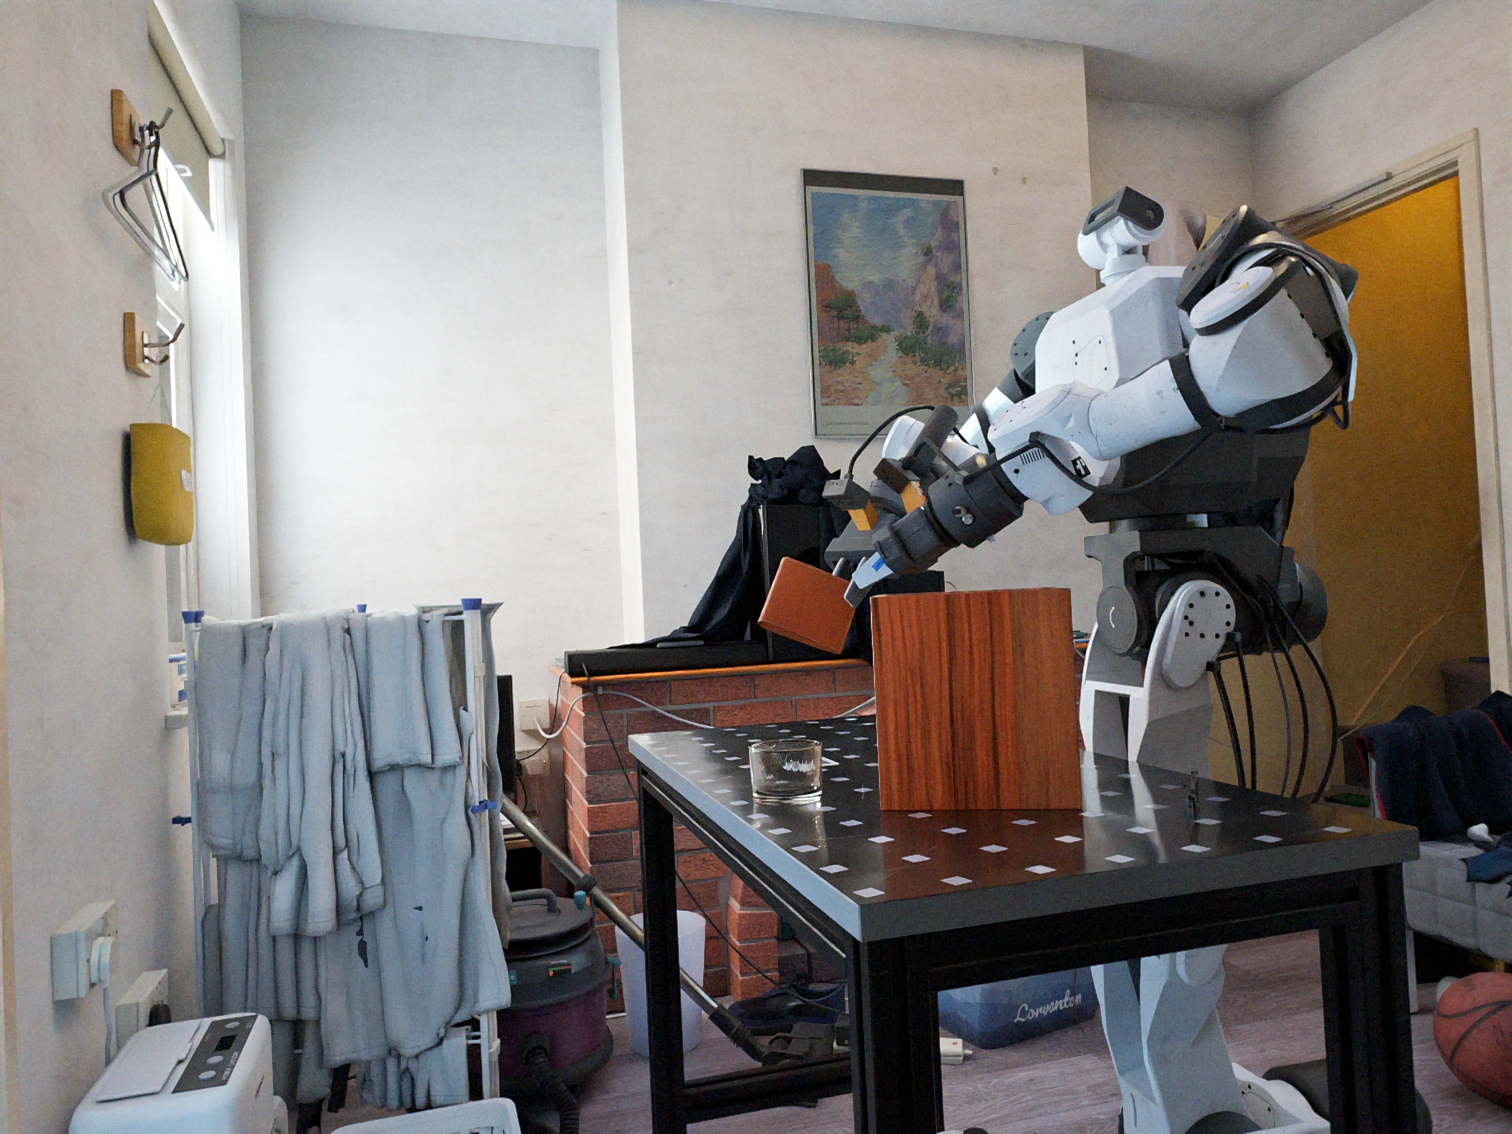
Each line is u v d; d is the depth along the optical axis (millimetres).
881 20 3115
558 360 3134
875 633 1075
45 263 1388
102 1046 1488
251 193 2914
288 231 2937
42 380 1361
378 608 2968
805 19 3050
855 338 3037
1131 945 832
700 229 2939
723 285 2952
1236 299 905
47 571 1353
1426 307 4079
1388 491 3995
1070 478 1052
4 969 1136
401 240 3021
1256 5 3128
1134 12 3136
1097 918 825
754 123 2995
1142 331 1246
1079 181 3289
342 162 2984
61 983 1317
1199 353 942
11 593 1238
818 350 3004
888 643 1072
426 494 3015
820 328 3008
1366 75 3380
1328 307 938
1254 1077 1425
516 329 3103
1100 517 1402
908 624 1069
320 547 2931
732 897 2649
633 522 2930
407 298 3020
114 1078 1303
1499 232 2978
